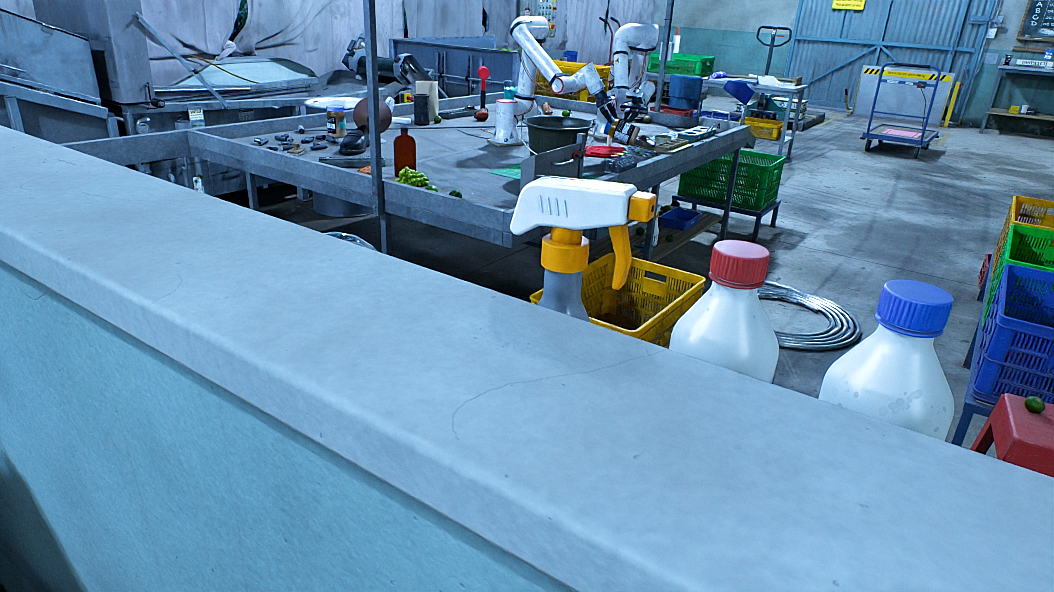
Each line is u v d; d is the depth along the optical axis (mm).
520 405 298
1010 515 247
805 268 4146
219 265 427
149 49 5205
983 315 2839
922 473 267
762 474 262
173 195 559
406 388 307
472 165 3191
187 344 363
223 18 5585
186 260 433
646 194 432
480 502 260
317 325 359
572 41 10081
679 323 430
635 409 299
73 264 424
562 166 2461
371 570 349
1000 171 6998
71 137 3648
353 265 438
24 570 851
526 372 324
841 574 218
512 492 250
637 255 3595
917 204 5647
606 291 2826
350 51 5673
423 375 317
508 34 8746
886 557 225
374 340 347
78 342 490
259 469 387
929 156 7557
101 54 3707
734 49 11247
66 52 3491
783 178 6277
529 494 247
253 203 3171
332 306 381
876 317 366
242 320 360
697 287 2508
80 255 432
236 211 528
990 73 9394
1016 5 9011
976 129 9496
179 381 412
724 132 3912
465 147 3548
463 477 262
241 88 5157
